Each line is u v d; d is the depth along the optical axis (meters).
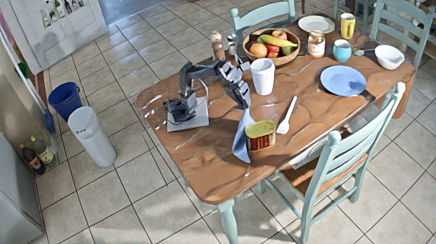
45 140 2.144
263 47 1.367
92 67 3.032
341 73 1.289
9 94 1.758
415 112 2.040
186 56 2.877
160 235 1.702
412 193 1.615
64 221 1.822
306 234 1.483
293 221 1.656
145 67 2.856
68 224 1.804
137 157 2.123
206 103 1.267
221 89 1.326
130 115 2.427
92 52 3.259
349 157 1.097
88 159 2.170
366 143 1.115
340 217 1.618
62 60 3.284
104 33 3.514
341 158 1.057
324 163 0.993
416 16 1.566
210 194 0.989
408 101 2.125
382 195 1.654
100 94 2.684
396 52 1.289
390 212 1.569
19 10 2.606
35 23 2.831
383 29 1.849
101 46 3.315
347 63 1.344
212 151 1.106
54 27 3.024
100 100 2.624
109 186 1.981
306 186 1.292
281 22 1.746
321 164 1.014
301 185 1.299
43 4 2.779
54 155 2.247
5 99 1.757
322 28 1.560
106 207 1.870
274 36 1.417
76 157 2.200
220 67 0.929
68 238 1.734
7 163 1.678
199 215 1.764
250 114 1.204
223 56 1.344
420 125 1.950
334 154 0.969
